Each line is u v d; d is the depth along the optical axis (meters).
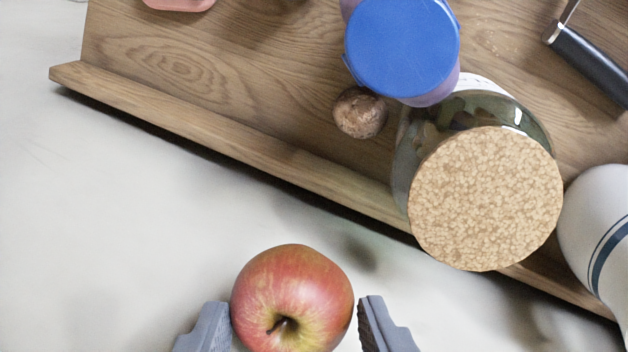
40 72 0.409
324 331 0.156
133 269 0.223
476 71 0.305
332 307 0.159
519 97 0.304
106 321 0.185
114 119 0.372
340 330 0.161
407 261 0.334
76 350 0.163
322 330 0.156
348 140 0.362
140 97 0.353
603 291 0.230
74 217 0.239
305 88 0.349
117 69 0.385
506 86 0.304
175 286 0.224
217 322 0.153
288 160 0.342
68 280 0.195
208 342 0.138
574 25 0.263
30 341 0.154
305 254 0.172
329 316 0.157
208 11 0.336
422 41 0.116
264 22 0.330
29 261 0.193
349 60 0.125
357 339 0.237
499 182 0.187
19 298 0.171
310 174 0.334
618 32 0.252
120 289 0.206
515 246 0.201
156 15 0.348
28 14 0.617
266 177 0.377
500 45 0.290
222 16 0.335
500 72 0.300
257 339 0.160
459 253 0.211
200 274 0.241
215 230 0.283
